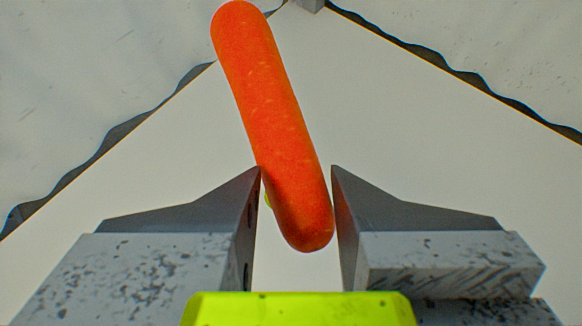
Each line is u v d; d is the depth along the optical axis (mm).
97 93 529
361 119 597
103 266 68
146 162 574
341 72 648
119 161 576
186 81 1722
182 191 547
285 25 712
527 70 540
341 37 690
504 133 574
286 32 702
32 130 469
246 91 165
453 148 564
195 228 82
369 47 675
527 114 661
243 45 183
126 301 61
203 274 66
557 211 509
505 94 602
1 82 402
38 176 523
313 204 122
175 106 625
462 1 551
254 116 154
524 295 71
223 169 562
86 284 64
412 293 71
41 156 511
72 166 567
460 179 539
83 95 519
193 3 547
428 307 69
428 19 613
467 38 575
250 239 105
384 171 550
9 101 421
